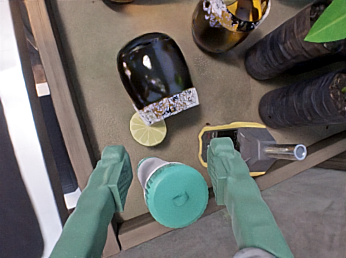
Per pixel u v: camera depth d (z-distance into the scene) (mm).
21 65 277
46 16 252
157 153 317
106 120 300
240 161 135
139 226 273
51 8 291
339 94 251
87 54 302
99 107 299
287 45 269
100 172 134
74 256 80
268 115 344
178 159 325
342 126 430
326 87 243
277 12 393
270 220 91
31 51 972
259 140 194
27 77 290
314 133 408
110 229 260
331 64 432
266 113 347
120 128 305
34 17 248
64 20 294
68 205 860
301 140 396
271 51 297
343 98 251
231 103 360
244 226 90
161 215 138
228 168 127
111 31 312
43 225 273
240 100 365
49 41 252
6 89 270
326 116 254
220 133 260
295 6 407
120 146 148
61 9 293
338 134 418
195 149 334
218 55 359
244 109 366
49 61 251
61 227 279
